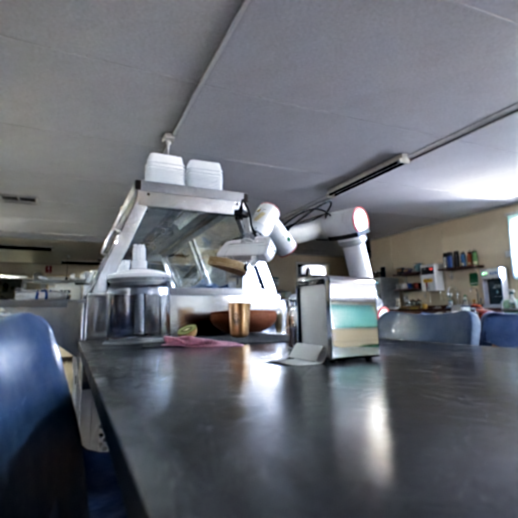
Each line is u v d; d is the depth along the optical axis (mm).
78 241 8438
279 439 276
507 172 4605
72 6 2086
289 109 3109
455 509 179
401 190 5204
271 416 337
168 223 2235
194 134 3516
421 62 2566
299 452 250
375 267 8433
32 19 2182
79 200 5491
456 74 2702
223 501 186
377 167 4301
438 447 258
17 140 3628
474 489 198
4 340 421
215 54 2442
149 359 791
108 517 798
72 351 1554
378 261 8360
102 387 491
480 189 5223
